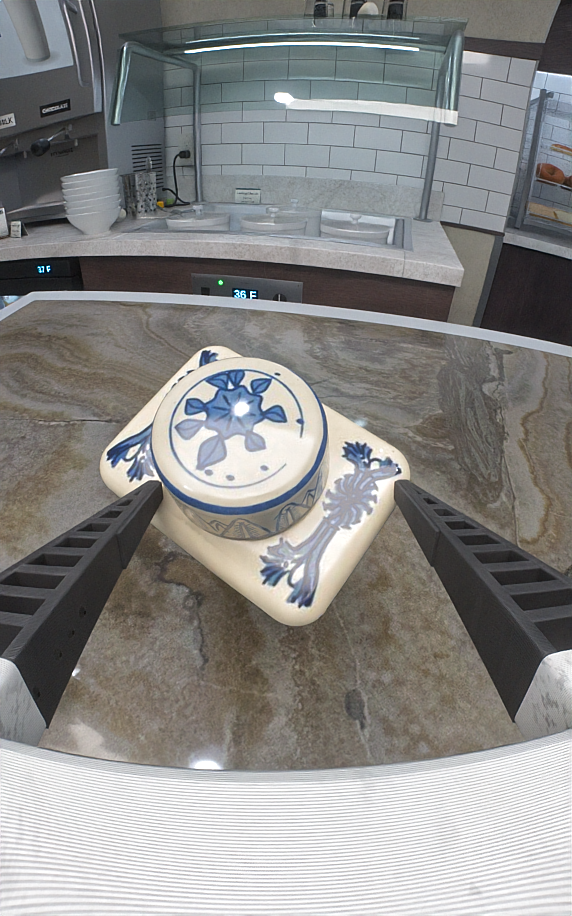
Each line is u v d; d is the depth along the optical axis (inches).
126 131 38.47
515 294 54.70
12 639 2.55
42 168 42.26
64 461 16.49
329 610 12.03
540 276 51.93
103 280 36.56
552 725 2.08
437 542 4.25
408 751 8.96
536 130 43.34
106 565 3.78
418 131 41.72
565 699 2.01
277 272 32.89
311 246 30.66
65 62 28.72
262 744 9.06
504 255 51.56
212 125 45.84
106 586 3.75
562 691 2.06
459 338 27.93
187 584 12.47
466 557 3.60
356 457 5.98
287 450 4.73
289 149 46.65
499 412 20.78
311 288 33.19
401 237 35.92
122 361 23.30
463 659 10.86
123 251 33.36
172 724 9.27
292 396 5.01
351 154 45.61
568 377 24.72
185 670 10.40
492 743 8.98
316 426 4.88
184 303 30.91
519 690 2.52
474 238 49.00
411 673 10.57
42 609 2.70
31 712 2.23
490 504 15.62
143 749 8.70
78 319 28.43
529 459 17.89
